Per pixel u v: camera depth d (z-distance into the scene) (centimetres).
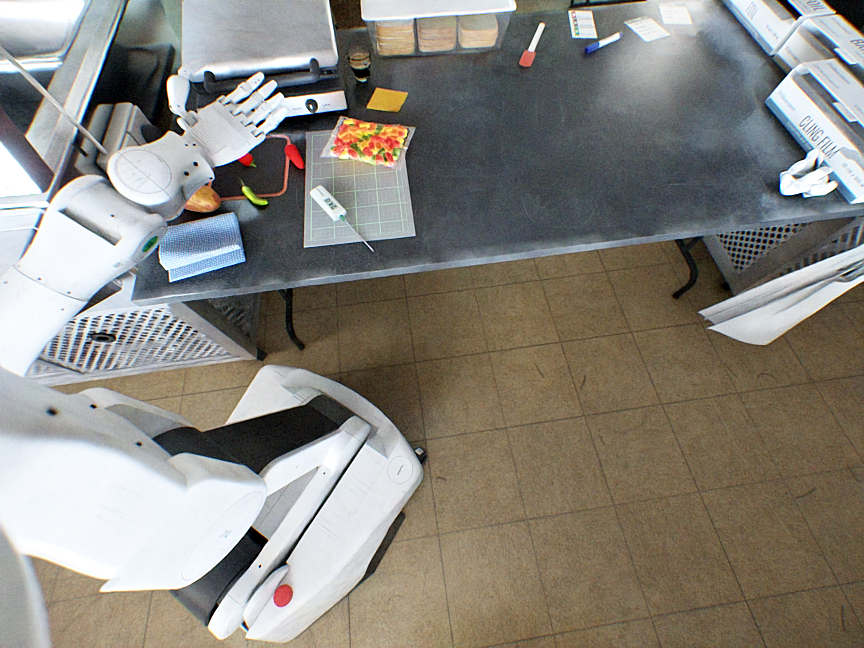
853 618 109.2
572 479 125.2
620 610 109.9
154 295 72.1
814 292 106.1
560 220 79.7
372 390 138.9
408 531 118.9
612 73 101.7
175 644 107.2
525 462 127.6
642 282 158.7
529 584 112.7
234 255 75.1
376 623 108.8
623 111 94.9
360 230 78.5
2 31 90.2
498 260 77.4
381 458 92.9
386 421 102.3
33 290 44.5
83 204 46.5
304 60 84.9
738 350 145.1
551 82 100.2
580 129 92.1
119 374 127.1
